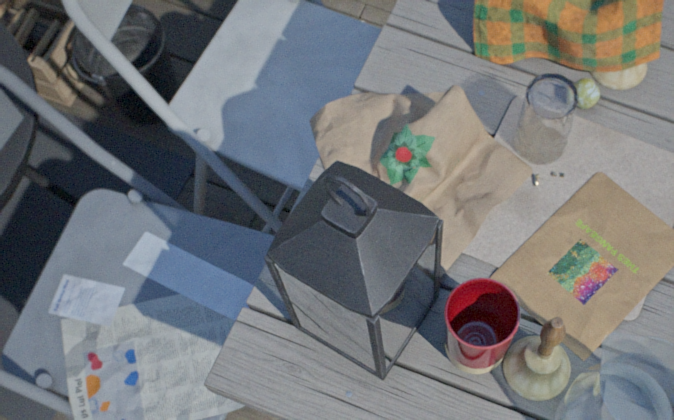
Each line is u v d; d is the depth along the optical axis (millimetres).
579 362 935
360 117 1013
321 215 699
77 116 1878
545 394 912
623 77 1045
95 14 1152
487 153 1014
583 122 1035
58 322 1235
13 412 1645
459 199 991
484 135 1016
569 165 1014
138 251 1275
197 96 1371
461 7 1093
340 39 1415
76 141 1184
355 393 916
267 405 909
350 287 720
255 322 941
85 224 1289
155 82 1744
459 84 1053
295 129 1355
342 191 704
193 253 1277
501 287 848
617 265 970
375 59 1063
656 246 979
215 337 1233
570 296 956
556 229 983
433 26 1082
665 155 1022
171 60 1933
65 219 1786
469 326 938
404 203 744
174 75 1824
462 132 973
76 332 1230
